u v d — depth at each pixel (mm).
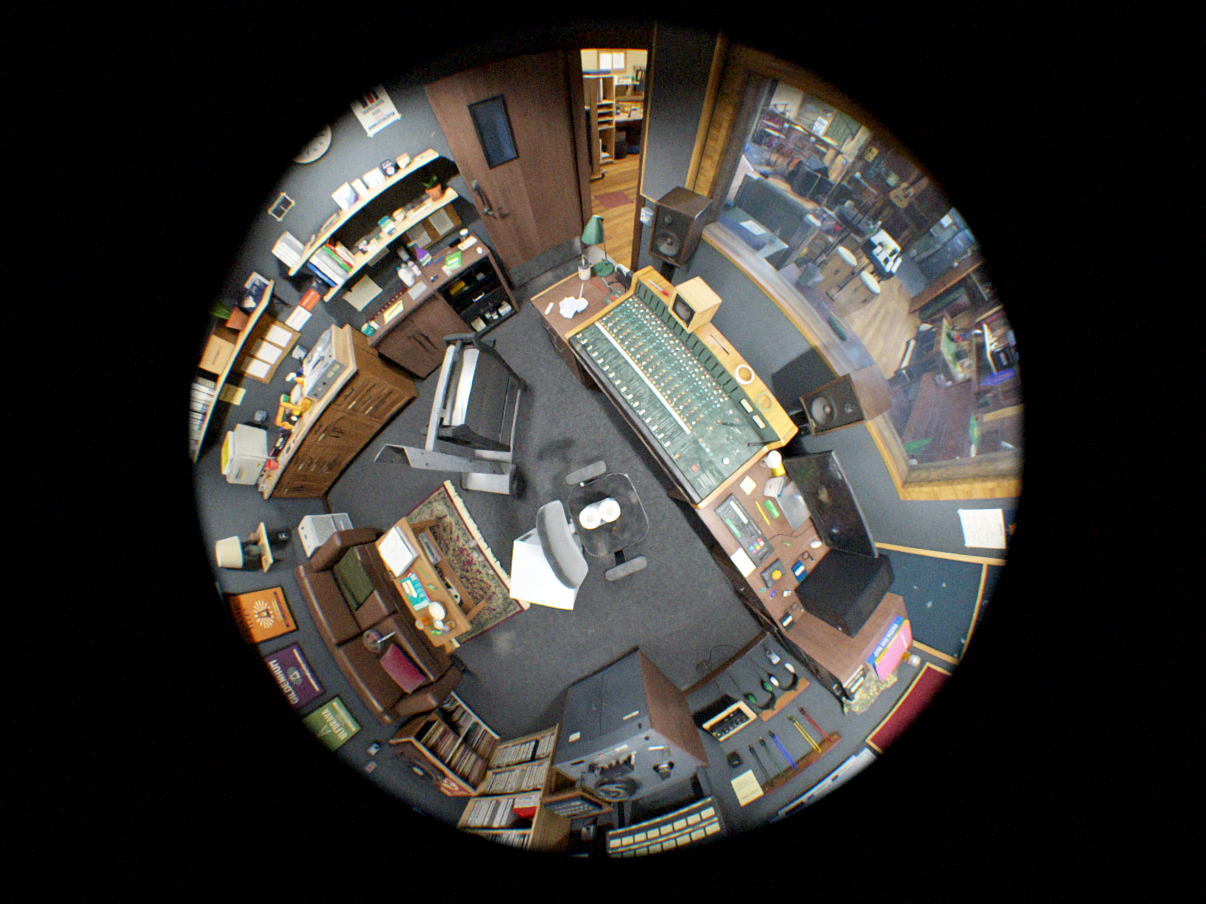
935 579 586
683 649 1686
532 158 1193
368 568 1442
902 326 2380
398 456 1000
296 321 969
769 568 1106
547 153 1206
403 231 1071
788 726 733
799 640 927
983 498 344
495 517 1923
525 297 2334
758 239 1201
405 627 1387
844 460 1185
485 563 1839
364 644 1171
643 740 804
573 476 1309
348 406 1490
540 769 976
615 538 1433
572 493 1493
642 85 1866
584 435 2051
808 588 1008
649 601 1786
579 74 688
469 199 1329
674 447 1170
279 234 470
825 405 889
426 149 784
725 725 905
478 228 1613
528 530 1904
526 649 1692
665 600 1785
